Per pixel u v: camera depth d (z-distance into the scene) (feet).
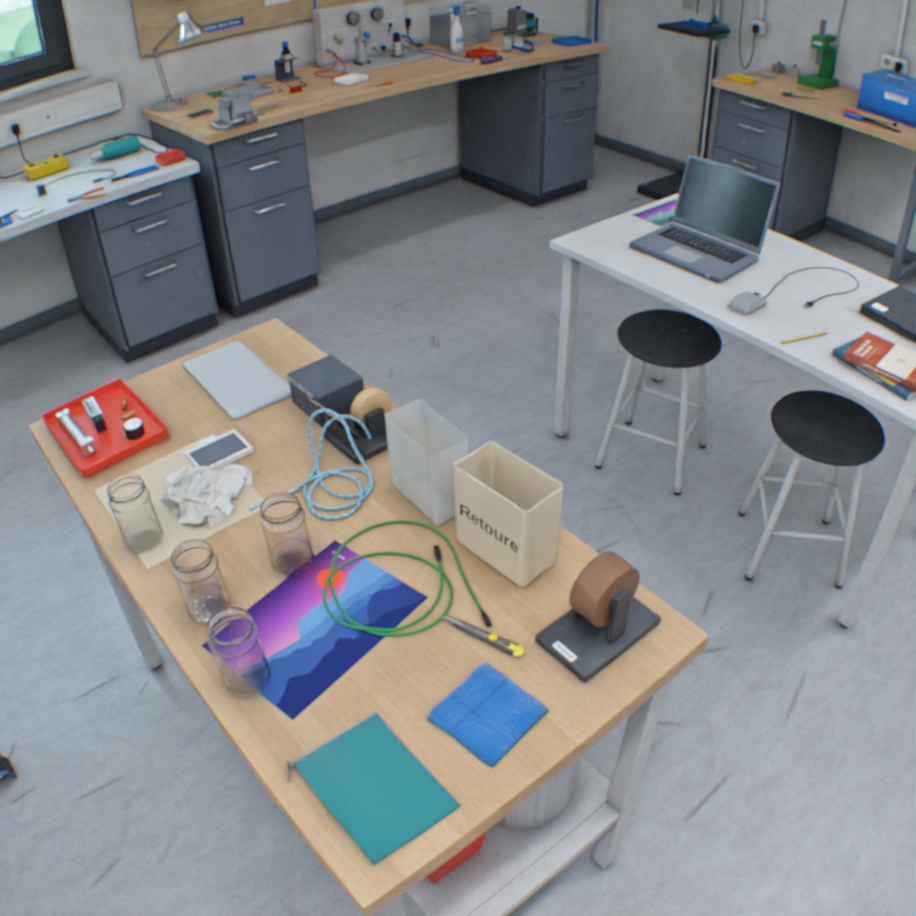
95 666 7.355
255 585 4.386
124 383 5.804
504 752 3.562
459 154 16.330
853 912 5.337
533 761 3.539
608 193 15.750
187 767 6.549
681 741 6.634
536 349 11.324
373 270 13.327
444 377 10.852
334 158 14.520
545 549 4.288
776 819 6.011
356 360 11.236
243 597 4.321
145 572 4.470
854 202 13.852
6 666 7.331
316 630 4.140
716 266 7.647
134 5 10.719
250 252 11.658
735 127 12.887
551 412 10.200
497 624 4.145
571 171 15.114
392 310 12.273
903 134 10.700
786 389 10.488
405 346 11.473
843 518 7.728
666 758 6.518
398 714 3.750
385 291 12.747
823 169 13.378
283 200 11.567
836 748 6.458
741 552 8.278
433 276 13.090
